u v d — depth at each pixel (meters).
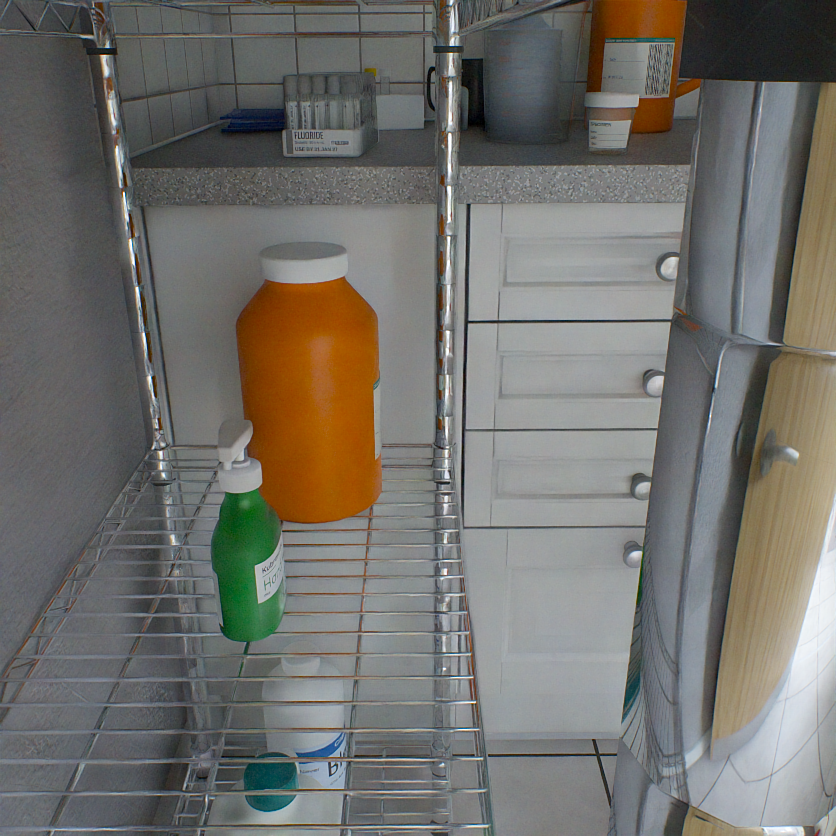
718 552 0.074
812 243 0.061
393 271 0.976
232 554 0.598
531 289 0.986
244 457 0.612
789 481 0.068
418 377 1.030
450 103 0.792
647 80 1.186
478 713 0.563
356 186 0.898
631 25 1.161
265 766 0.737
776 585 0.072
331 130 0.950
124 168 0.818
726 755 0.081
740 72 0.060
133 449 0.981
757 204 0.063
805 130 0.059
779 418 0.067
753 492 0.070
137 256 0.854
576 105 1.448
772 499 0.069
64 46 0.793
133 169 0.890
